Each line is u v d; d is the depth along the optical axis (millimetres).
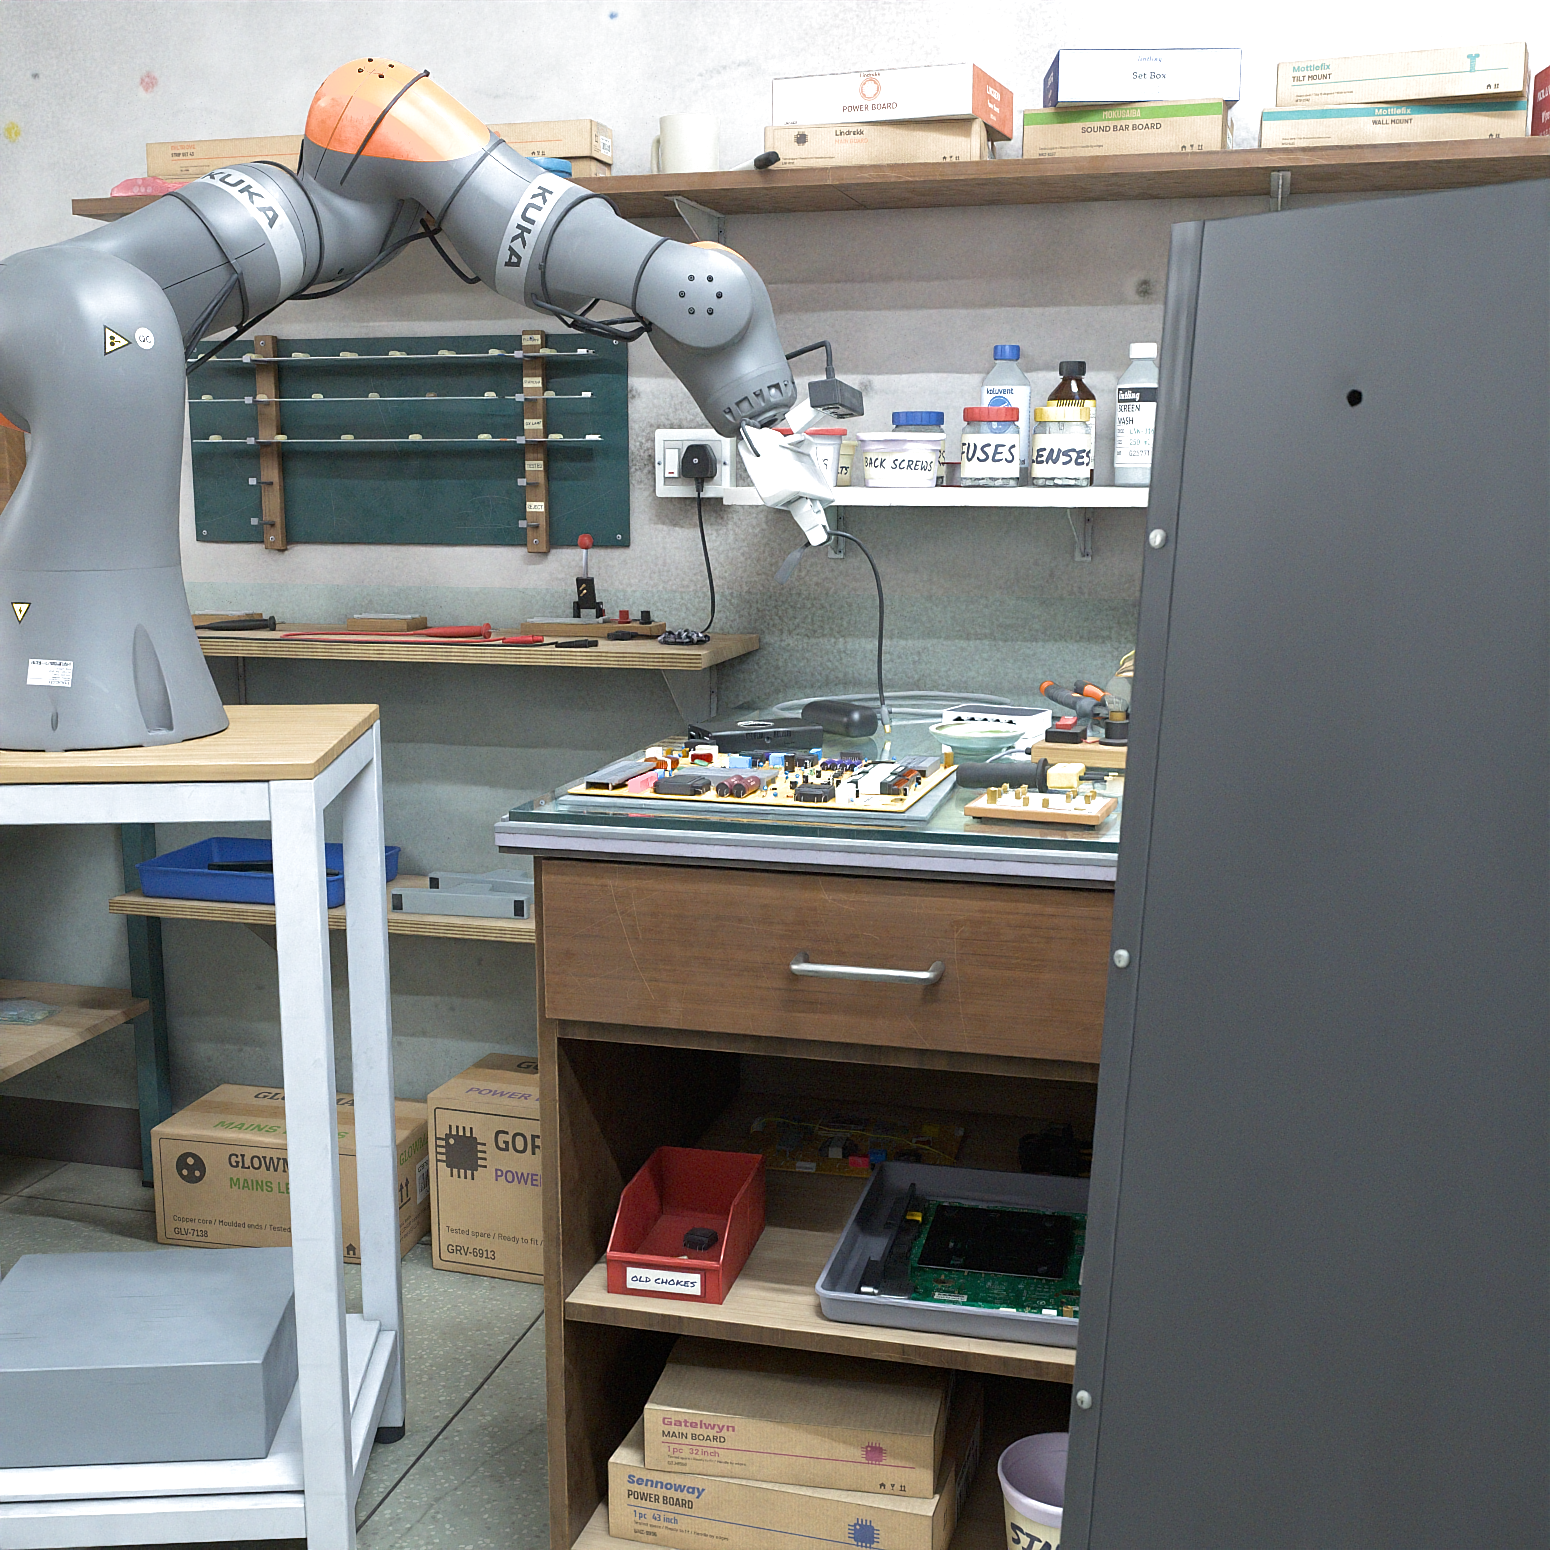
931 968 1395
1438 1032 633
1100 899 1372
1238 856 694
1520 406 602
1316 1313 674
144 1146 2720
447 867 2574
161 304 1608
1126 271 2201
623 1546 1622
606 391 2389
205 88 2469
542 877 1490
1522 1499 615
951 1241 1680
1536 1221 607
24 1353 1707
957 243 2247
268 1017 2692
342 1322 1646
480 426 2443
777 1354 1694
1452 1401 633
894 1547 1554
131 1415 1692
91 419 1564
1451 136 1906
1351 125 1927
